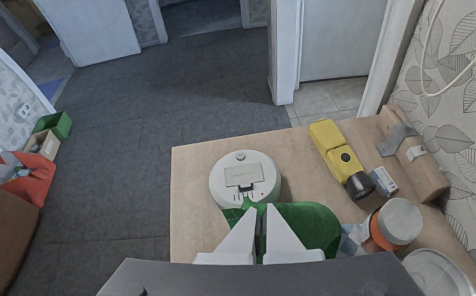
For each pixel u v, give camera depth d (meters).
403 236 0.232
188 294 0.056
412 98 0.357
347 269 0.059
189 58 2.167
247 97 1.750
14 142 1.397
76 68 2.368
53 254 1.098
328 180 0.371
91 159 1.510
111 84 2.052
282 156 0.407
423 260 0.235
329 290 0.053
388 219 0.247
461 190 0.274
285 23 1.217
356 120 0.444
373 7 1.366
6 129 1.352
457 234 0.286
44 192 1.342
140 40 2.361
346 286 0.053
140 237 1.158
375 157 0.389
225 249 0.093
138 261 0.069
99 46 2.197
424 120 0.336
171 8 3.149
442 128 0.298
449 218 0.299
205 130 1.583
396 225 0.241
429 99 0.316
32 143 1.509
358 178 0.325
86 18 1.943
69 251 1.108
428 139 0.333
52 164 1.458
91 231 1.182
